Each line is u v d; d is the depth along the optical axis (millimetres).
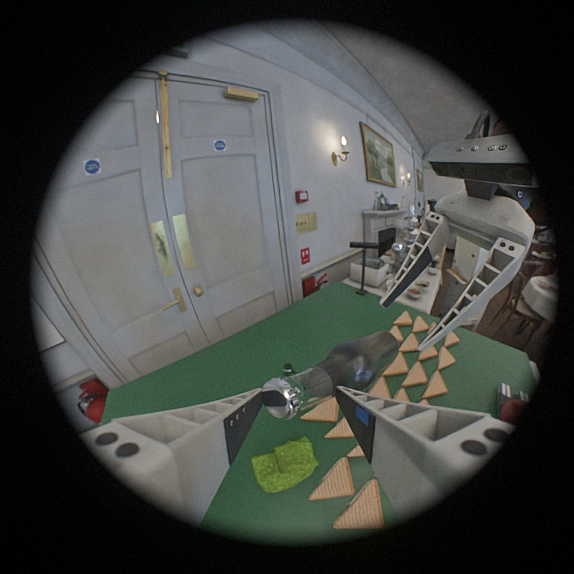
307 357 678
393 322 784
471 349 483
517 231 57
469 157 64
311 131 1097
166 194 669
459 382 386
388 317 826
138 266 674
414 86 1064
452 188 3397
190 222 820
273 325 890
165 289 816
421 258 136
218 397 511
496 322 1362
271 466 291
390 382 496
